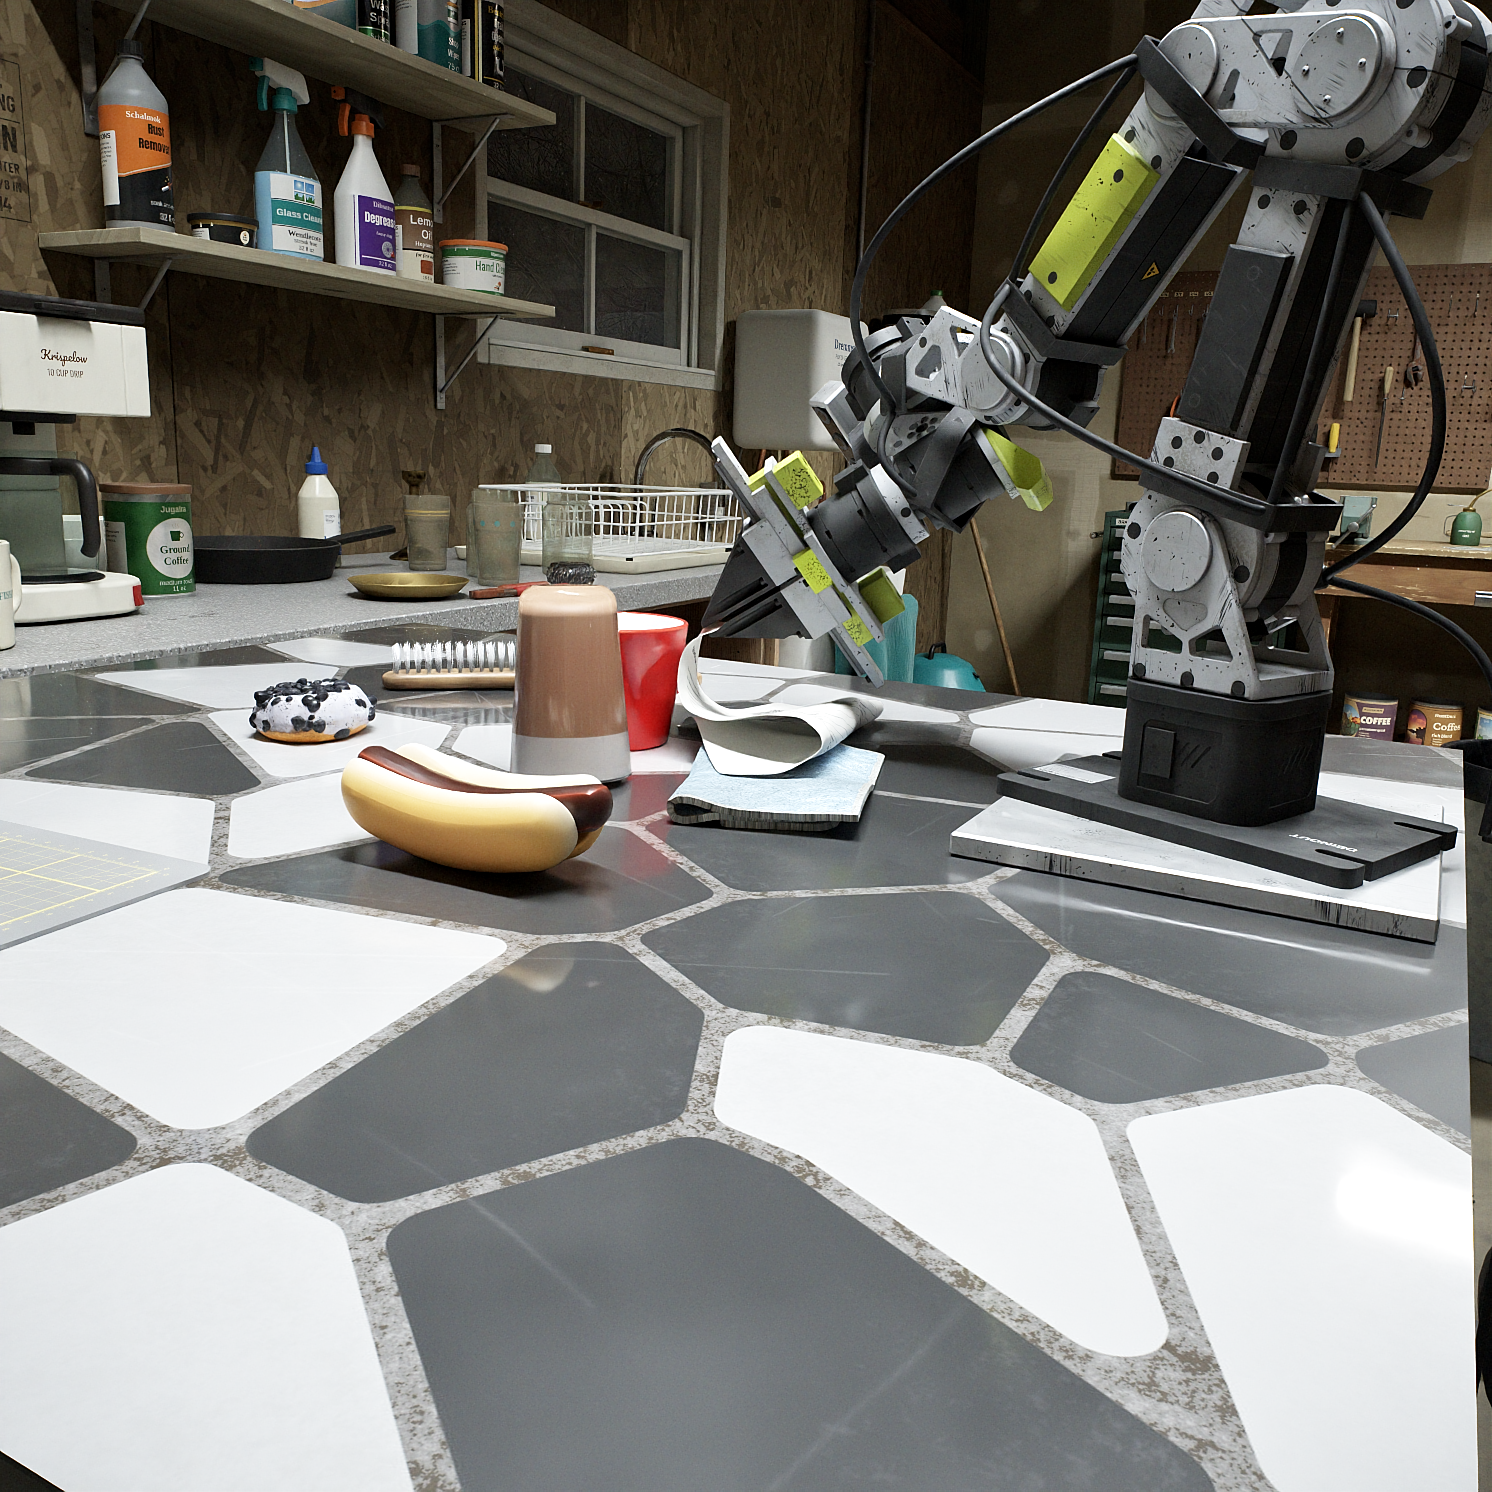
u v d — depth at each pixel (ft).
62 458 4.430
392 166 7.374
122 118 5.438
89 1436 0.870
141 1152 1.215
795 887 2.023
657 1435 0.890
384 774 2.047
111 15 5.765
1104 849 2.134
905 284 14.403
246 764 2.653
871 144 13.114
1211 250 14.949
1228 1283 1.078
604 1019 1.533
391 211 6.819
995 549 16.744
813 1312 1.023
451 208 7.845
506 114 7.348
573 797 1.943
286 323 6.853
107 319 4.461
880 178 13.422
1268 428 2.162
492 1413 0.904
